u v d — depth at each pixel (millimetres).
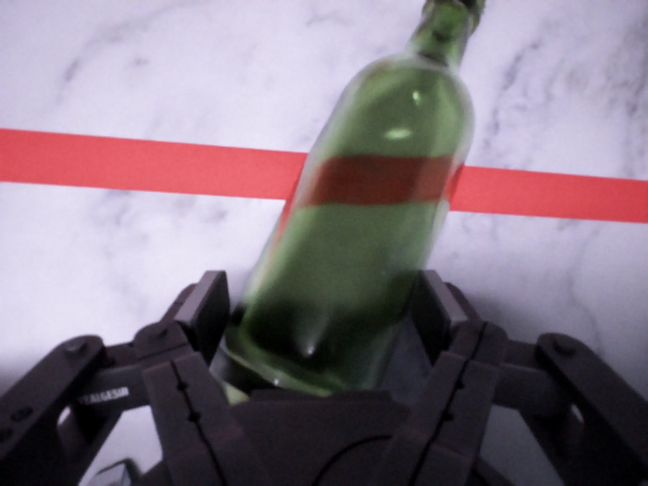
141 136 185
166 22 193
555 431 92
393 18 210
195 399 70
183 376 76
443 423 65
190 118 189
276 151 193
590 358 88
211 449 57
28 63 182
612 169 217
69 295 173
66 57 185
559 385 86
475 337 96
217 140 190
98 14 189
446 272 197
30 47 183
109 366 93
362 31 207
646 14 233
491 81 214
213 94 192
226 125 191
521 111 214
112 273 176
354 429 71
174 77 190
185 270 180
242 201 188
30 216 174
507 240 204
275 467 63
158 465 65
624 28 230
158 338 96
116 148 183
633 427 70
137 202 181
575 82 221
